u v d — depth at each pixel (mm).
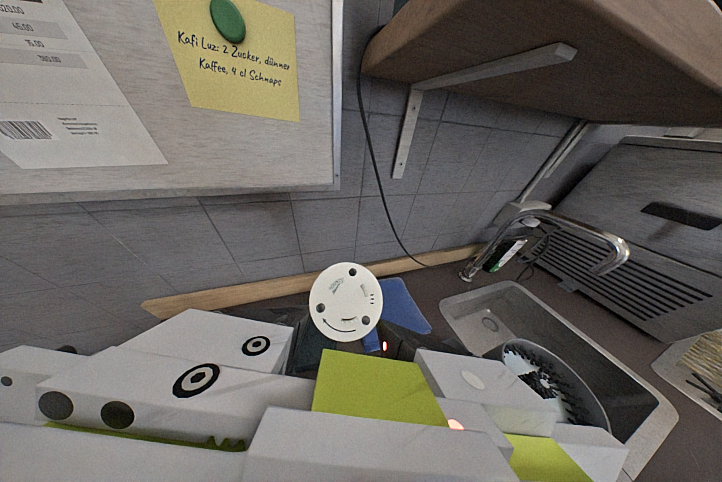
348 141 271
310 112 220
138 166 201
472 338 551
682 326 378
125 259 283
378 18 192
